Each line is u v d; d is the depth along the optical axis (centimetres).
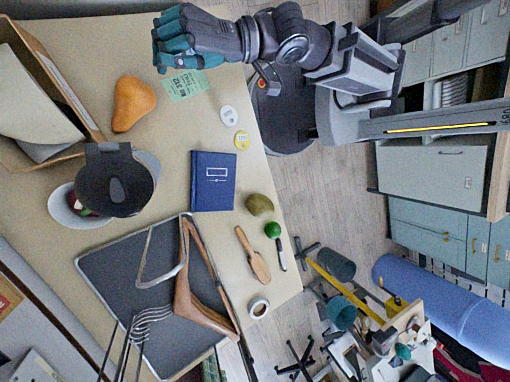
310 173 178.6
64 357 43.0
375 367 133.3
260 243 64.4
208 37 30.8
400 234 222.1
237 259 62.3
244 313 68.0
